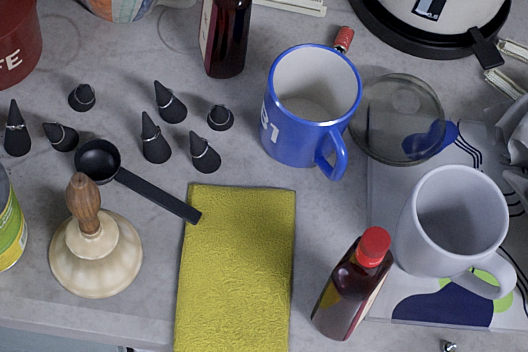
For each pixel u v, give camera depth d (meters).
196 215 0.731
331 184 0.772
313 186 0.769
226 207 0.743
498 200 0.675
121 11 0.775
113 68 0.792
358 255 0.579
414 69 0.837
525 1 0.894
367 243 0.560
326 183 0.772
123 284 0.702
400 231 0.690
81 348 0.854
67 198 0.586
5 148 0.739
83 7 0.816
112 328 0.692
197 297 0.706
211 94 0.794
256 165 0.770
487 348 0.727
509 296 0.747
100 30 0.808
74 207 0.588
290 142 0.725
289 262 0.733
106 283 0.693
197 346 0.688
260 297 0.714
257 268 0.724
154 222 0.735
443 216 0.747
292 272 0.731
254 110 0.793
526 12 0.888
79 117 0.767
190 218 0.729
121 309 0.699
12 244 0.671
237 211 0.743
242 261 0.725
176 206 0.730
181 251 0.727
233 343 0.693
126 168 0.752
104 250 0.662
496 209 0.681
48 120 0.761
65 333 0.706
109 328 0.692
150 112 0.778
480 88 0.838
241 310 0.707
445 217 0.746
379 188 0.774
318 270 0.737
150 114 0.777
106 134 0.763
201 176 0.759
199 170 0.757
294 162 0.759
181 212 0.729
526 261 0.763
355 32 0.846
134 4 0.765
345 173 0.779
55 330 0.700
